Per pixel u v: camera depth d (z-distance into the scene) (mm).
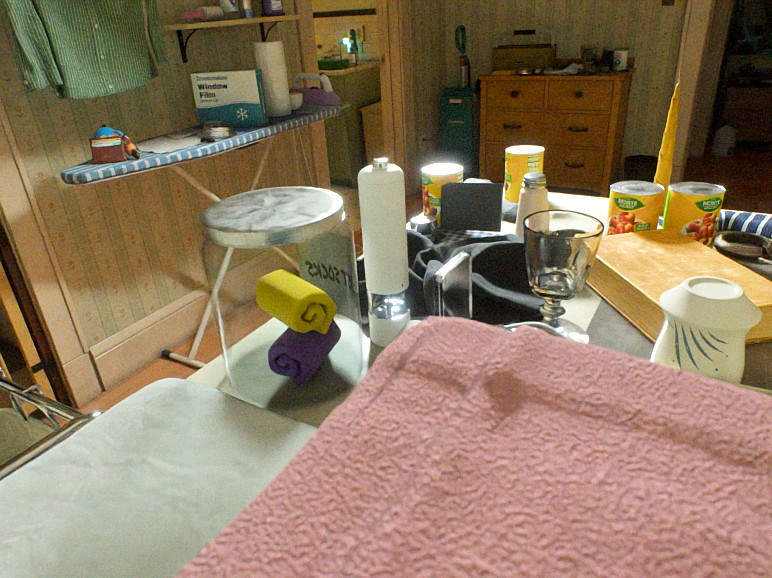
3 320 2089
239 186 2615
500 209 974
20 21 1477
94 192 2006
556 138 3629
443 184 1029
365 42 4461
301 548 156
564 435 179
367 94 4288
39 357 1986
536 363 215
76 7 1601
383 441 189
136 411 541
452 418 191
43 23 1527
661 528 142
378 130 4184
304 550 155
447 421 195
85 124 1933
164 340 2375
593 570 134
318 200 597
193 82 2127
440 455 174
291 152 2888
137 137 2114
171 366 2301
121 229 2126
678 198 848
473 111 3961
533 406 194
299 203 592
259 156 2692
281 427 514
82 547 415
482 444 179
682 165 3709
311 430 505
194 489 457
